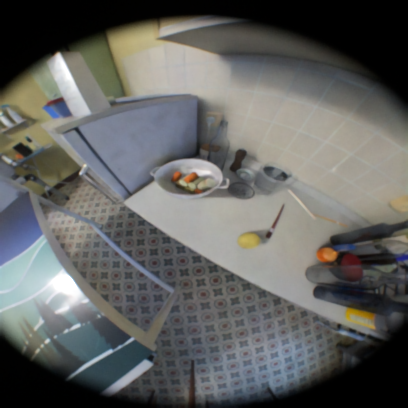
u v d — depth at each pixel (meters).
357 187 0.331
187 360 0.577
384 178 0.234
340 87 0.138
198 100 0.405
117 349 0.175
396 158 0.170
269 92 0.258
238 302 0.903
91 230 1.252
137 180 0.497
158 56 0.246
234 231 0.406
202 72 0.276
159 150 0.467
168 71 0.308
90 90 0.157
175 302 0.901
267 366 0.503
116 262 1.076
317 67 0.124
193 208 0.452
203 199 0.476
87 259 1.064
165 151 0.498
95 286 0.920
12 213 0.396
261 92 0.270
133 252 1.145
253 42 0.098
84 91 0.149
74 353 0.142
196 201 0.470
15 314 0.162
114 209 1.421
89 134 0.228
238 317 0.822
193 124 0.485
